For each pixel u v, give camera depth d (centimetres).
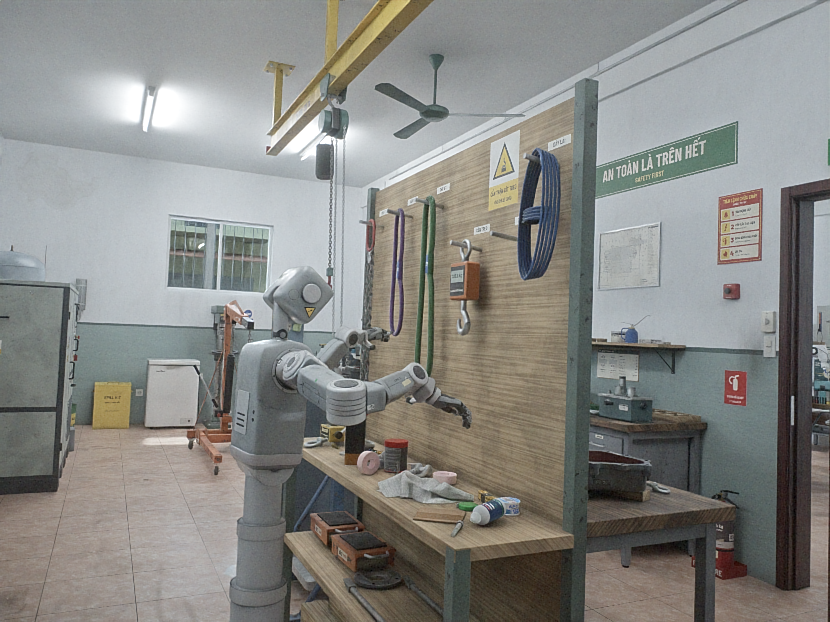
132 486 517.6
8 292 482.8
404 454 203.4
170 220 870.7
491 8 429.6
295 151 793.6
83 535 394.7
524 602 164.2
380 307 262.3
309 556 229.1
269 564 155.8
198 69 551.2
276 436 153.8
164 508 459.3
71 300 527.2
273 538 156.1
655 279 445.9
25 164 795.2
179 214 869.6
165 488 515.4
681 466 400.6
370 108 630.7
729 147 397.8
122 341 836.2
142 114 675.7
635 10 425.0
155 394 798.6
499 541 138.9
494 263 186.0
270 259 926.5
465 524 150.4
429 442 216.6
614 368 476.9
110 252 832.8
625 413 388.3
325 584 205.3
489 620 178.2
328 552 234.0
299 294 159.1
